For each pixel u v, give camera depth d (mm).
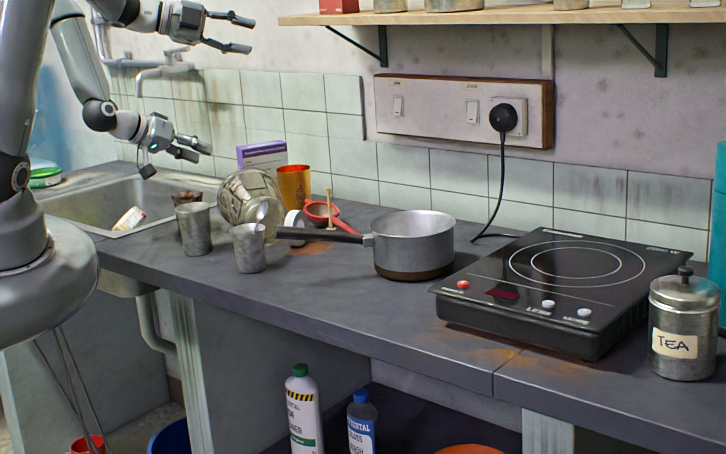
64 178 2392
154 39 2328
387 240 1427
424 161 1792
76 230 1491
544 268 1289
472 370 1131
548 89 1528
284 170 1862
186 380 1706
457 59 1680
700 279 1065
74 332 2476
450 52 1687
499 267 1306
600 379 1073
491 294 1202
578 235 1429
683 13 1152
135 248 1723
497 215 1703
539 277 1255
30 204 1250
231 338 1707
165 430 2154
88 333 2514
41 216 1272
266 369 1800
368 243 1455
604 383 1062
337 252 1617
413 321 1283
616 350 1147
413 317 1298
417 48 1739
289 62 2000
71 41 1602
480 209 1727
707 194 1407
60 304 1286
